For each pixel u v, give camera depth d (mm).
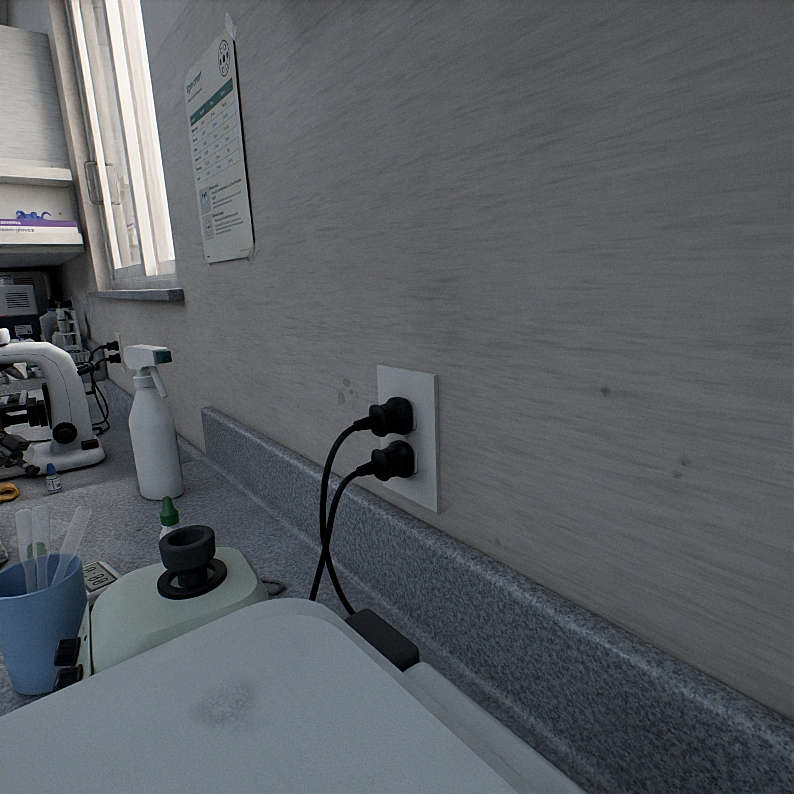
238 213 706
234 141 675
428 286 421
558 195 312
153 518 734
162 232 1456
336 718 168
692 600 288
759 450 249
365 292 496
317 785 146
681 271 263
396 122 418
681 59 247
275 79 565
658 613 306
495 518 405
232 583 399
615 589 327
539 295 336
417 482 472
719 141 240
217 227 779
